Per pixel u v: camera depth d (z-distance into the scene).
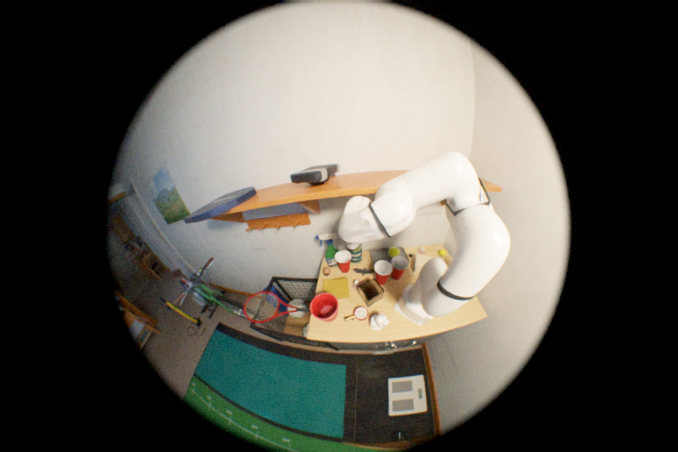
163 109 0.261
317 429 0.356
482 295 0.363
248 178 0.561
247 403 0.460
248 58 0.233
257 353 0.878
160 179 0.542
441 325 0.343
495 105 0.183
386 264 0.541
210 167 0.520
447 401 0.293
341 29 0.183
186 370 0.517
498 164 0.267
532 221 0.170
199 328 1.002
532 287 0.150
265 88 0.325
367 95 0.341
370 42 0.211
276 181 0.567
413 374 0.625
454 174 0.150
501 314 0.244
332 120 0.408
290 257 0.882
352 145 0.460
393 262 0.558
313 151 0.483
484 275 0.115
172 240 1.032
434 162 0.172
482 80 0.173
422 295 0.256
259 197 0.431
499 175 0.275
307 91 0.342
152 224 1.129
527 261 0.183
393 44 0.203
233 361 0.766
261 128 0.424
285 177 0.555
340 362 0.824
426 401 0.415
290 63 0.270
